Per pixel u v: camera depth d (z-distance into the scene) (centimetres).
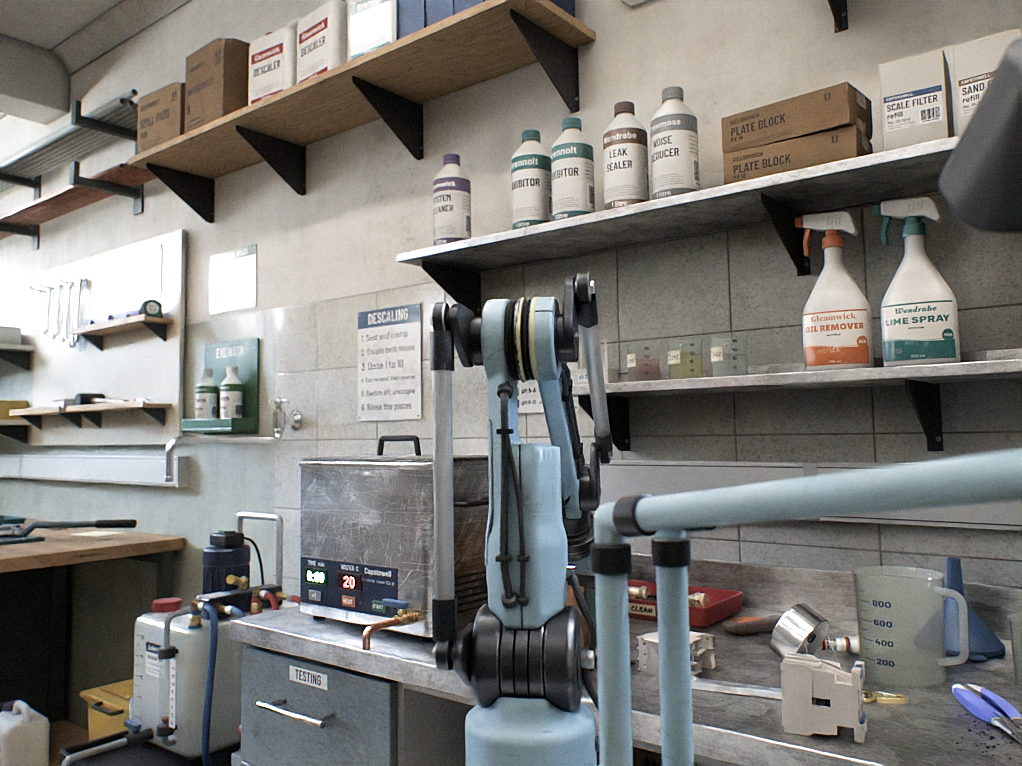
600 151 180.4
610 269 176.4
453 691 115.2
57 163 342.4
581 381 161.3
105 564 307.7
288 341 244.9
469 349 65.2
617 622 45.6
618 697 45.2
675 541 47.9
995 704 96.0
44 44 339.9
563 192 164.8
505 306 64.7
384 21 197.3
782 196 138.4
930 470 31.6
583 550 96.6
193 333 278.8
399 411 213.1
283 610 156.5
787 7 155.9
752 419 155.0
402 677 121.5
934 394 135.4
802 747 85.4
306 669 138.5
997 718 90.0
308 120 226.1
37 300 351.4
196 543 270.5
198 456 272.6
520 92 195.5
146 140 258.1
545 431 184.6
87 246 331.6
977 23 135.7
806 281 150.1
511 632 61.7
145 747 201.0
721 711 96.6
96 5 310.1
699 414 161.7
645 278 171.0
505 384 63.1
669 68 170.9
